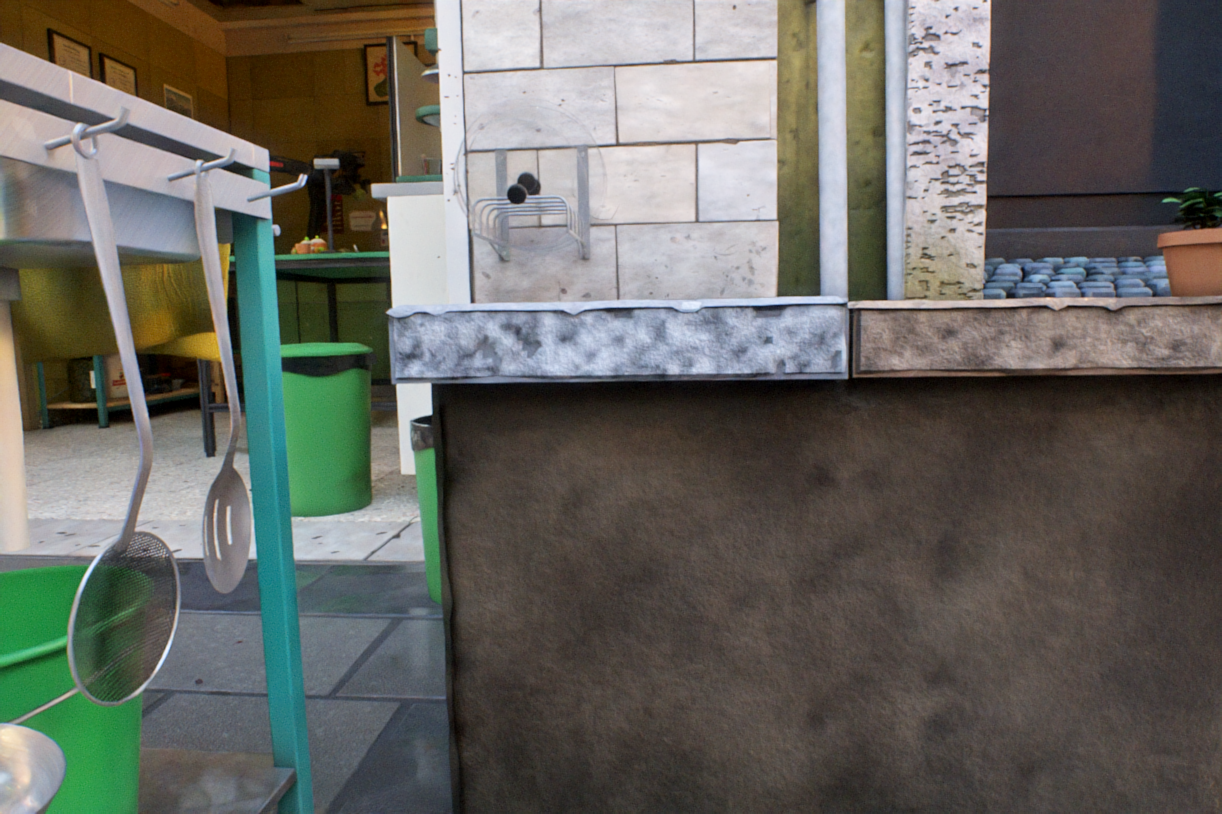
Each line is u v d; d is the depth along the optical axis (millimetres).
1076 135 2023
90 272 718
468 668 657
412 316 582
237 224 649
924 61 1474
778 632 627
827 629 623
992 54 2018
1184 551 590
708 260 1552
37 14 3972
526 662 649
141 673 467
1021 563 603
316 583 1540
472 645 652
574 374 576
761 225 1536
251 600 1452
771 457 609
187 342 741
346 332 5314
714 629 630
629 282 1572
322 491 2063
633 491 624
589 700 648
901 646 620
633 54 1520
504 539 639
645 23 1512
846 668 626
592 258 1573
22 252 517
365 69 5597
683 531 623
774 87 1508
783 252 1655
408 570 1613
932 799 632
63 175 479
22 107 405
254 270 653
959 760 626
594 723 650
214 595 1482
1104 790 618
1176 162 2008
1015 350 557
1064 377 588
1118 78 1997
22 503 586
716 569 626
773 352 561
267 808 654
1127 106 2003
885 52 1591
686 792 651
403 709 1038
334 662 1180
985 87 1472
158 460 2993
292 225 5805
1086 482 591
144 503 2263
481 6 1534
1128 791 617
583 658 645
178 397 4586
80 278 721
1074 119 2018
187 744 950
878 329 564
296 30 5631
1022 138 2036
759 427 608
